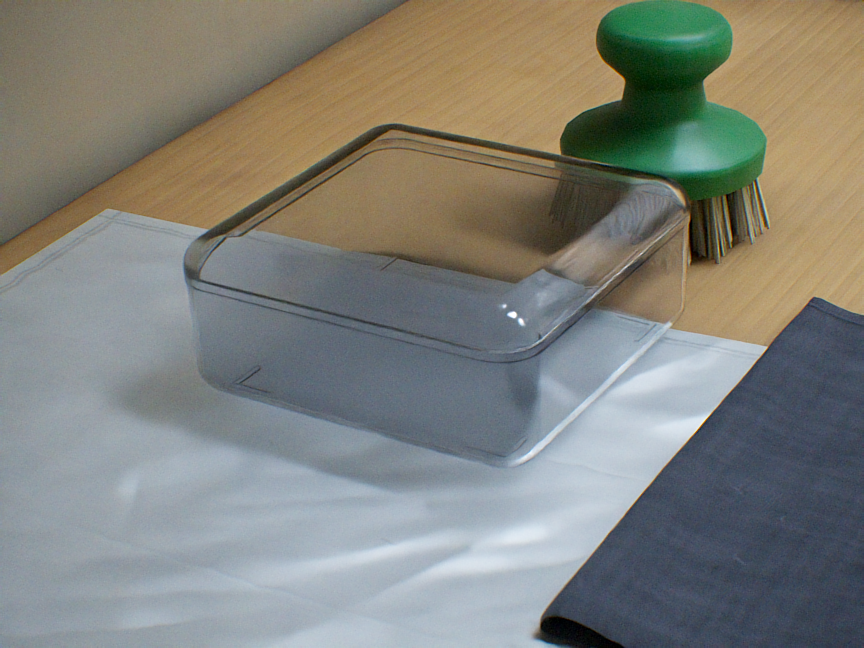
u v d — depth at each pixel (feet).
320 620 1.720
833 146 2.593
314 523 1.854
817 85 2.785
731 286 2.252
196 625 1.719
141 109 2.681
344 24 3.087
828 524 1.792
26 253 2.387
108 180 2.574
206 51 2.783
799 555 1.752
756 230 2.367
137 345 2.167
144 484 1.921
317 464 1.945
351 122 2.710
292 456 1.959
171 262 2.345
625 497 1.875
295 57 2.986
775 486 1.853
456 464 1.936
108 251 2.377
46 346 2.172
